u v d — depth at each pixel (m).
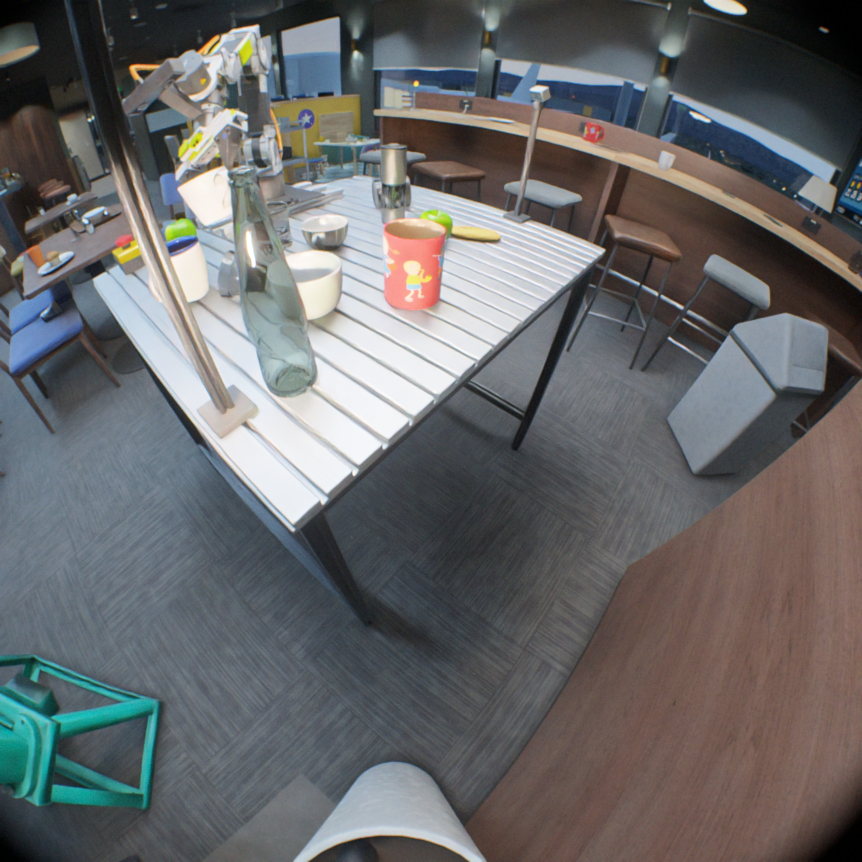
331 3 3.491
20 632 0.835
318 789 0.736
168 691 0.852
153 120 4.227
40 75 2.960
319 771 0.771
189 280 0.531
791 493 0.470
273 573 1.148
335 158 4.759
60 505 1.199
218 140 0.425
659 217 1.876
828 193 1.718
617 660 0.735
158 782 0.662
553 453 1.522
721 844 0.166
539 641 1.045
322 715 0.879
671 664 0.524
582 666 0.894
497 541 1.267
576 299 0.925
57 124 3.991
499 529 1.296
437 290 0.551
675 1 1.622
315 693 0.919
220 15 3.549
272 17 4.101
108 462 1.363
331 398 0.437
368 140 4.028
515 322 0.557
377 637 1.043
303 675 0.950
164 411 1.568
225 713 0.843
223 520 1.253
